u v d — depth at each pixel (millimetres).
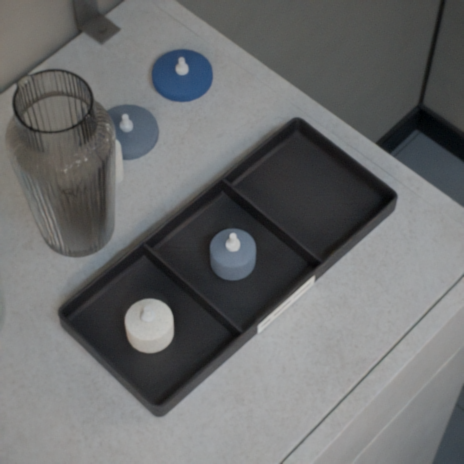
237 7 1473
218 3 1431
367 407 1024
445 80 2116
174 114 1175
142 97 1186
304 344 1046
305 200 1120
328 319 1058
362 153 1152
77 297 1045
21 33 1176
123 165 1144
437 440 1464
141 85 1194
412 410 1202
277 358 1039
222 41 1224
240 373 1031
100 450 995
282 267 1082
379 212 1088
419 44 2028
